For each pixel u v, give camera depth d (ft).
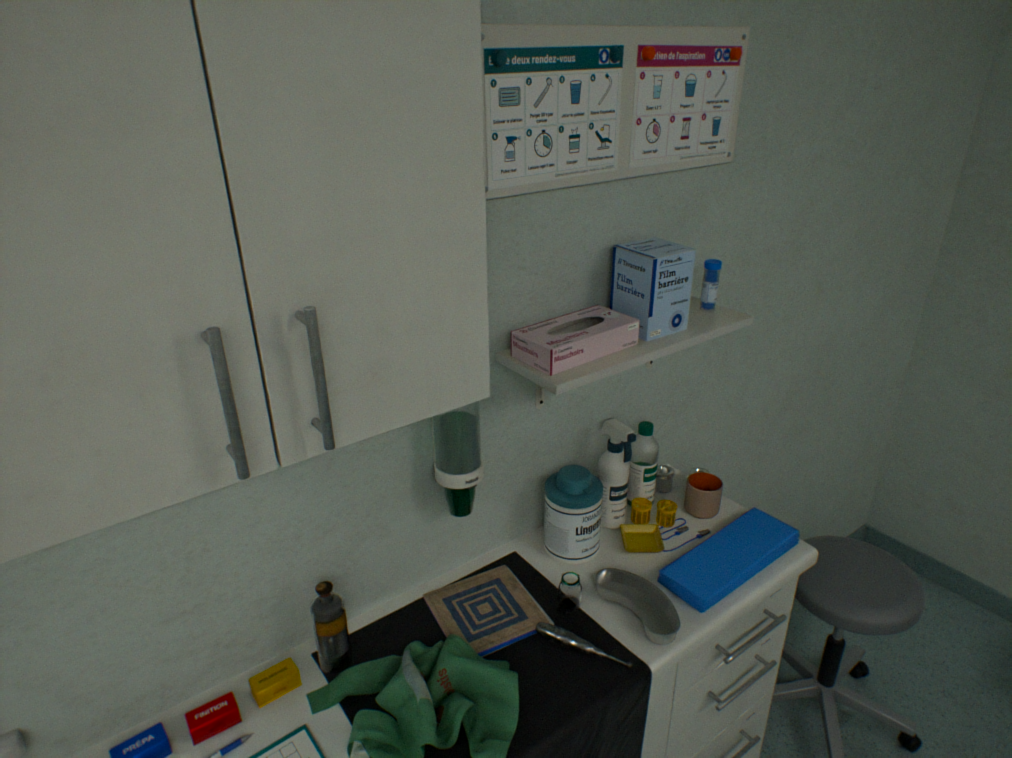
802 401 6.959
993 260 7.275
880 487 8.985
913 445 8.486
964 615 8.201
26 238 1.846
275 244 2.247
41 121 1.780
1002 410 7.592
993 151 7.020
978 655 7.672
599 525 4.718
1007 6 6.630
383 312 2.579
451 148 2.512
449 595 4.451
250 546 3.681
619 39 3.939
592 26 3.798
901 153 6.408
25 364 1.945
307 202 2.263
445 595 4.451
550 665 3.967
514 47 3.551
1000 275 7.261
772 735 6.785
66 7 1.733
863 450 8.370
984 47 6.647
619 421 4.826
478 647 4.066
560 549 4.698
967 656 7.658
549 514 4.655
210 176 2.061
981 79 6.840
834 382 7.246
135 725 3.642
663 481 5.430
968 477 8.070
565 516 4.563
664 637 4.055
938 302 7.814
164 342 2.146
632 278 4.347
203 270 2.141
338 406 2.603
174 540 3.410
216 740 3.559
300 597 4.000
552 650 4.065
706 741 5.051
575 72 3.830
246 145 2.091
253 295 2.262
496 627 4.206
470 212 2.657
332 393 2.568
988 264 7.321
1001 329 7.387
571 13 3.732
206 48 1.942
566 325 4.407
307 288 2.366
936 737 6.774
